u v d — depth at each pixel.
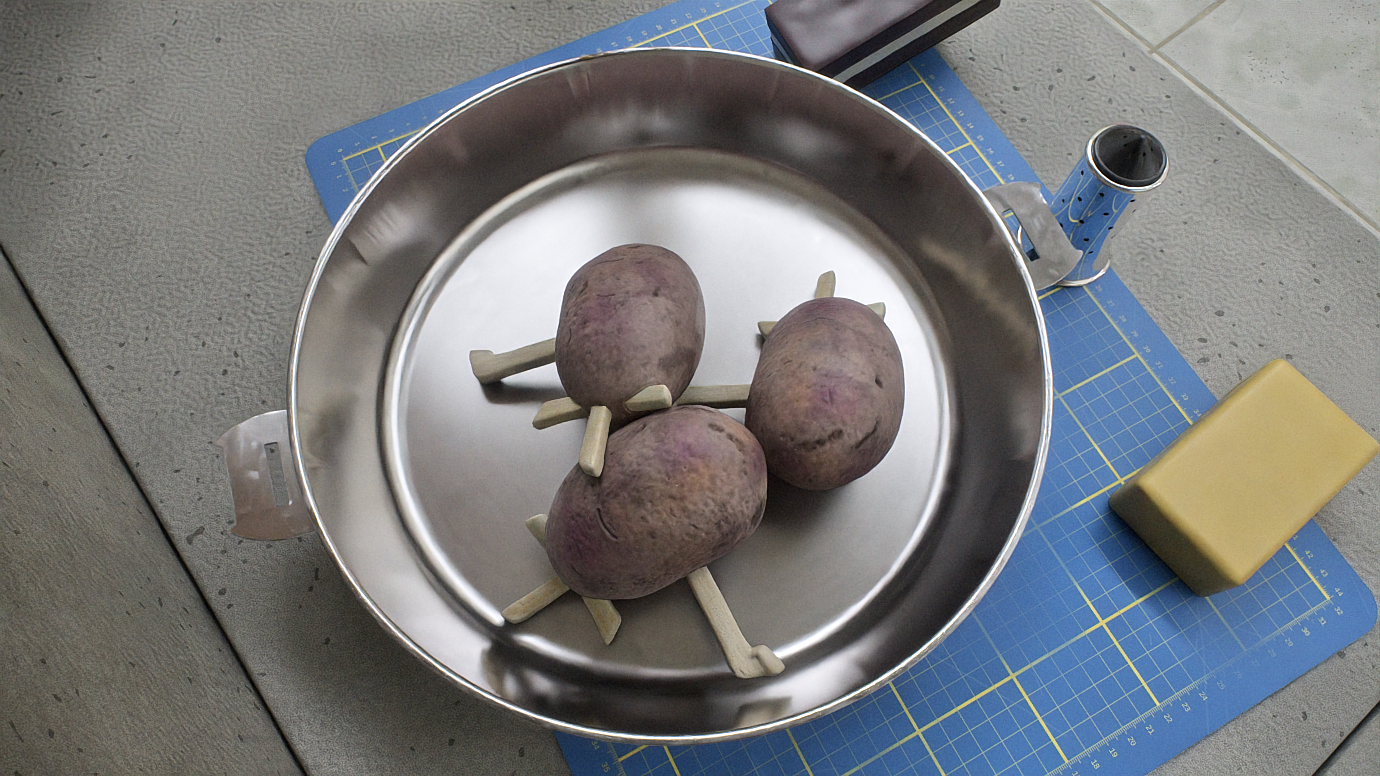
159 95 0.523
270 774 0.360
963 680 0.402
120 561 0.363
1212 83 1.565
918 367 0.453
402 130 0.513
